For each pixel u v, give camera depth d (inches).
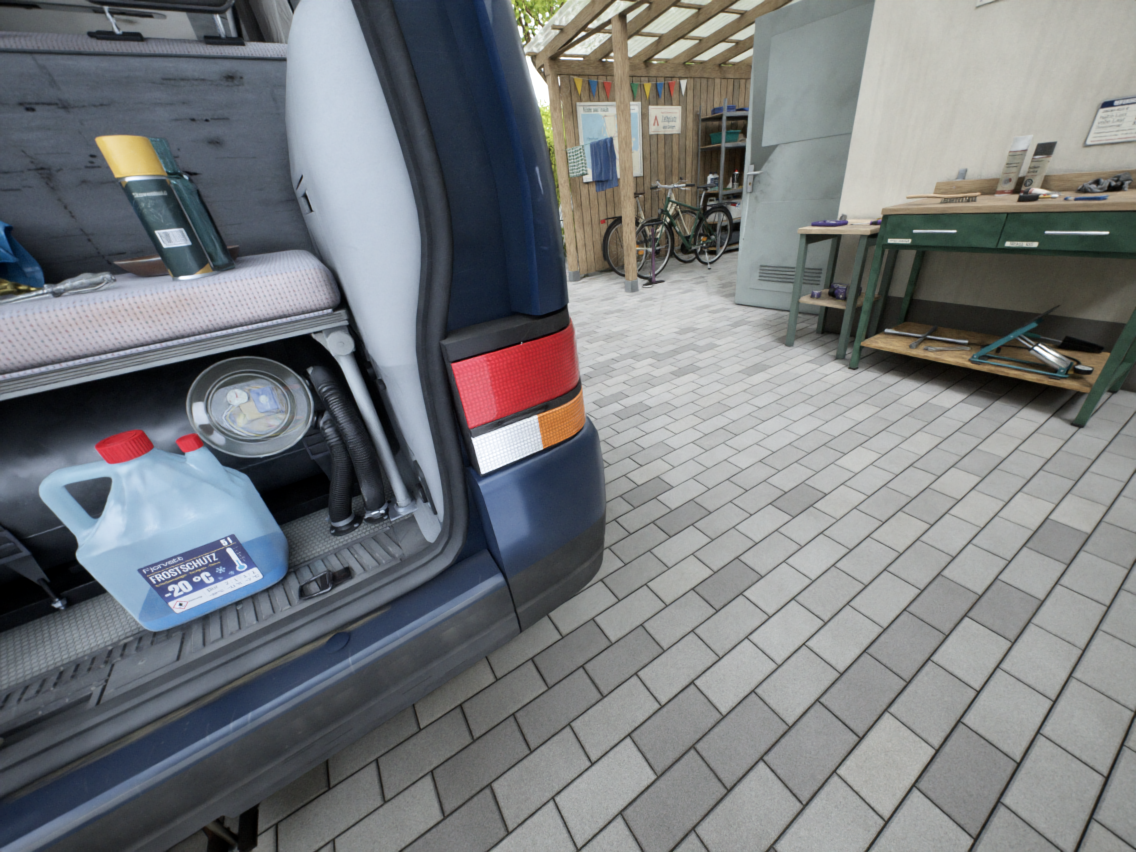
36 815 19.74
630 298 181.51
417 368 24.31
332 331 26.47
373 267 21.73
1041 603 44.84
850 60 105.27
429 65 19.90
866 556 52.10
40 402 26.80
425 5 19.24
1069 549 50.00
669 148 229.13
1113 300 76.33
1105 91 69.45
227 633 25.48
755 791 33.51
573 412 28.42
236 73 31.04
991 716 36.24
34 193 29.72
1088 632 41.52
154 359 22.02
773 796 33.13
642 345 127.68
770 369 103.09
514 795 34.84
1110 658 39.27
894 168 95.97
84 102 28.27
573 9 160.23
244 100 32.12
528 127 20.69
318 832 34.03
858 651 42.15
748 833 31.43
